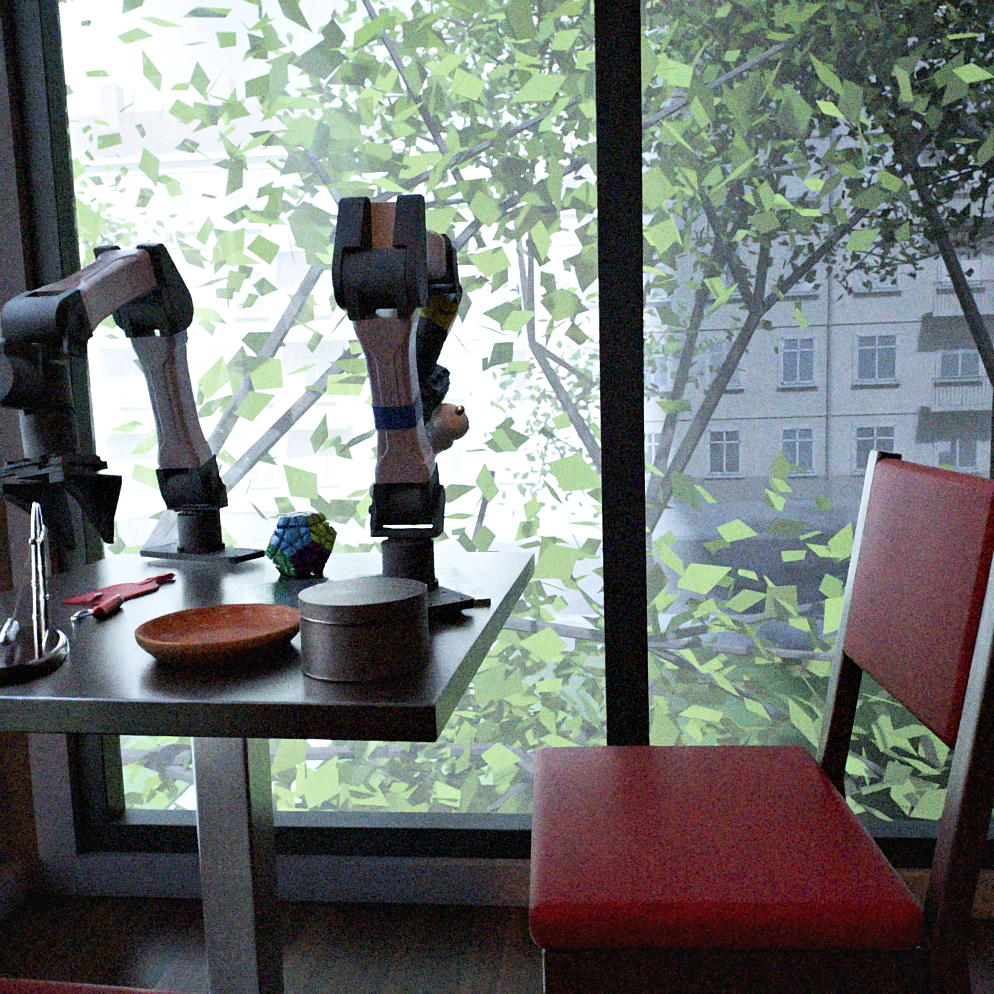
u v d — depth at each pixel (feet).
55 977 5.344
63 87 5.850
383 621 2.660
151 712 2.581
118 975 5.342
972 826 2.953
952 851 2.968
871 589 3.883
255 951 3.755
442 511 3.641
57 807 6.155
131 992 2.670
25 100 5.698
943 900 2.987
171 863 6.122
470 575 4.115
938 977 3.017
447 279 3.980
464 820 6.094
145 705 2.581
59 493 3.613
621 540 5.647
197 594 3.915
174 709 2.570
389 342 3.296
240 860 3.716
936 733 3.147
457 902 5.958
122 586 4.058
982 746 2.921
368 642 2.654
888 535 3.779
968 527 3.106
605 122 5.368
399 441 3.463
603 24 5.307
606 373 5.536
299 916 5.884
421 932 5.669
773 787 3.852
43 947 5.639
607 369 5.533
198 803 3.714
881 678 3.660
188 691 2.640
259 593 3.816
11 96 5.647
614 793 3.826
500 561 4.421
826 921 2.988
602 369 5.536
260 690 2.625
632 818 3.604
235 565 4.546
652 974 3.086
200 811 3.717
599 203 5.425
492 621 3.365
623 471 5.596
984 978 5.087
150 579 4.141
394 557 3.538
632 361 5.513
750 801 3.723
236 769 3.671
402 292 3.202
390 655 2.681
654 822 3.567
